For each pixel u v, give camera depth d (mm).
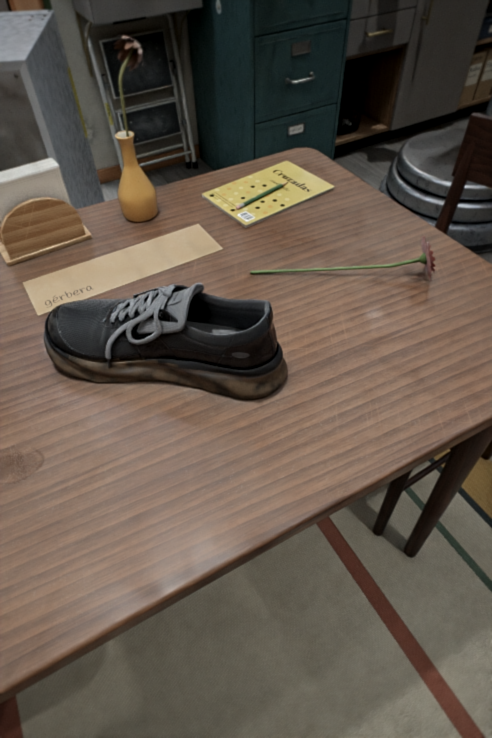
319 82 2056
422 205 1915
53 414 561
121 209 830
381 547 1193
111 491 493
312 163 957
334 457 511
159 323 522
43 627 411
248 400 566
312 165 952
